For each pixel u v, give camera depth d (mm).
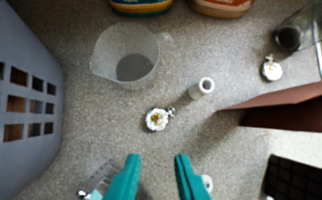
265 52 366
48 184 292
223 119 335
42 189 290
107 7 355
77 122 313
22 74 295
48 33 336
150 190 304
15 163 177
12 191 181
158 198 302
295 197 251
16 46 179
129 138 316
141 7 321
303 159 334
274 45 371
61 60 329
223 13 350
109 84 329
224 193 312
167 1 323
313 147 340
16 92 180
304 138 341
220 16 362
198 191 85
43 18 341
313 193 226
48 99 254
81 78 327
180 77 342
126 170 106
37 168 230
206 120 332
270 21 380
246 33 370
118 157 309
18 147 182
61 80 305
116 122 319
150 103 329
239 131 333
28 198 286
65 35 338
